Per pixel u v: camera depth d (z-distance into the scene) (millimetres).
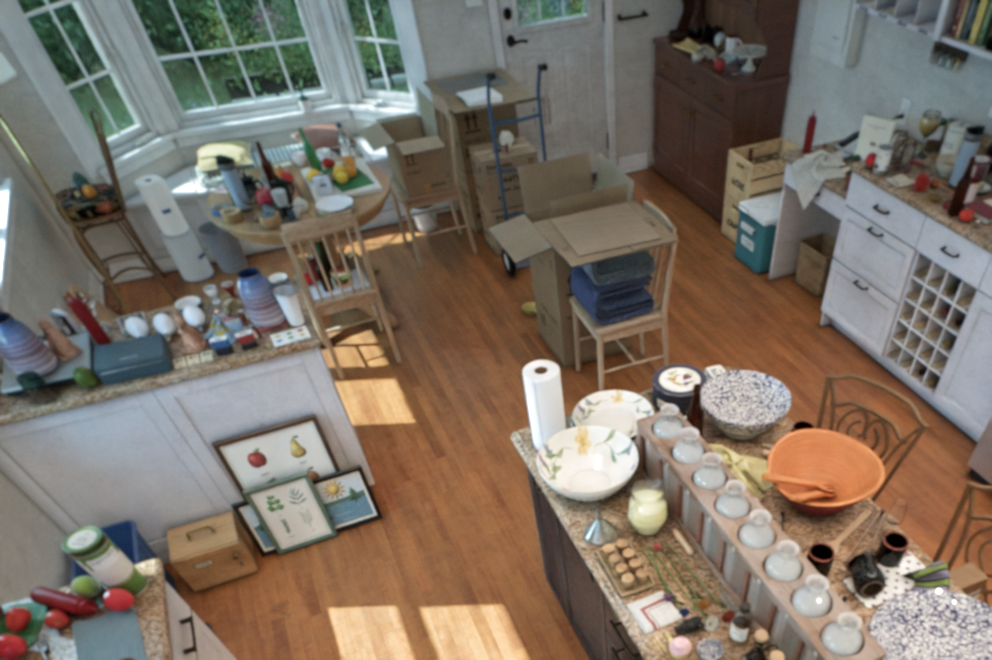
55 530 2869
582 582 2386
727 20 4974
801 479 2074
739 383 2368
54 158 4321
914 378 3844
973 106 3576
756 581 1760
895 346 3949
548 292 3920
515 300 4651
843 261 3972
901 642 1797
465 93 4537
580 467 2222
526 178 3701
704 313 4505
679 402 2352
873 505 2125
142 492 2961
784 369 4118
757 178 4753
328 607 3111
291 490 3144
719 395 2363
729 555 1855
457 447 3751
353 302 3884
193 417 2819
